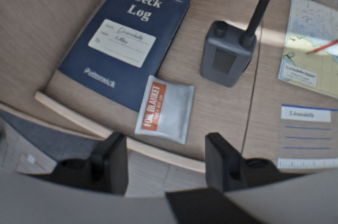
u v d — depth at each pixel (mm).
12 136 760
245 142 271
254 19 188
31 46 243
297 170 245
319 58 363
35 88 257
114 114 277
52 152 483
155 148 240
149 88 292
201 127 281
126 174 81
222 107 303
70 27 332
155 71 312
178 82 322
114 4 384
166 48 339
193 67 341
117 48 328
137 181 794
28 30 233
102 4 404
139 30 354
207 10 419
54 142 502
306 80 334
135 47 333
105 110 279
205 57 264
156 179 815
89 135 446
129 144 238
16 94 214
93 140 544
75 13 338
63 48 321
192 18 403
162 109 274
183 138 267
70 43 339
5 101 191
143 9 383
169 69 334
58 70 305
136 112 284
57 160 478
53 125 303
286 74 339
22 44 224
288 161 252
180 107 285
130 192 752
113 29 350
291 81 332
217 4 431
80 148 515
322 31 404
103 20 359
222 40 230
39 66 265
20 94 223
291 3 448
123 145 83
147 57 324
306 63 355
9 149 700
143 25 361
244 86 327
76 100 280
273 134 280
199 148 262
